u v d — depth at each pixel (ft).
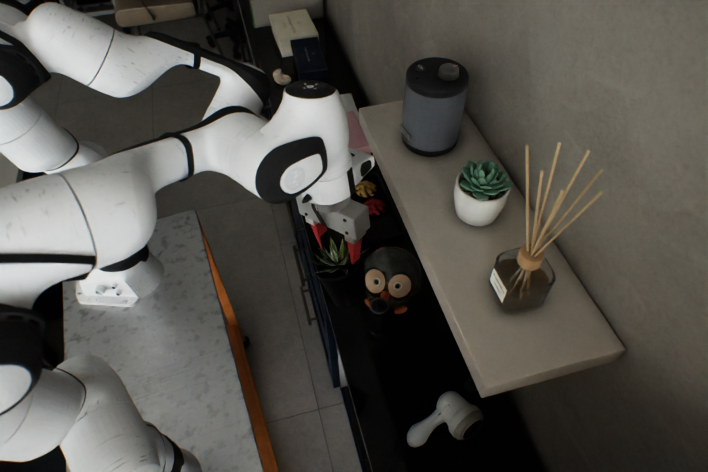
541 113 2.455
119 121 10.365
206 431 3.584
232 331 6.413
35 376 1.616
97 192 1.677
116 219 1.701
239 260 8.029
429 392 3.558
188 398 3.740
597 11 1.945
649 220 1.910
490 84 2.893
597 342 2.215
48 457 5.236
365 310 3.994
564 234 2.483
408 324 3.906
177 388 3.791
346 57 6.425
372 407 3.500
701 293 1.748
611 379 2.359
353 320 3.940
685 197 1.726
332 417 6.411
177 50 3.015
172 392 3.772
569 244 2.459
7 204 1.551
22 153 3.078
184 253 4.608
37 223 1.561
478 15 2.858
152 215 1.846
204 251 4.618
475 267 2.486
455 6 3.116
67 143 3.270
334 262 2.970
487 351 2.200
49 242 1.579
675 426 2.016
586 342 2.216
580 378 2.620
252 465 3.432
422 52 3.821
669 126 1.729
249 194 8.952
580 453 2.786
